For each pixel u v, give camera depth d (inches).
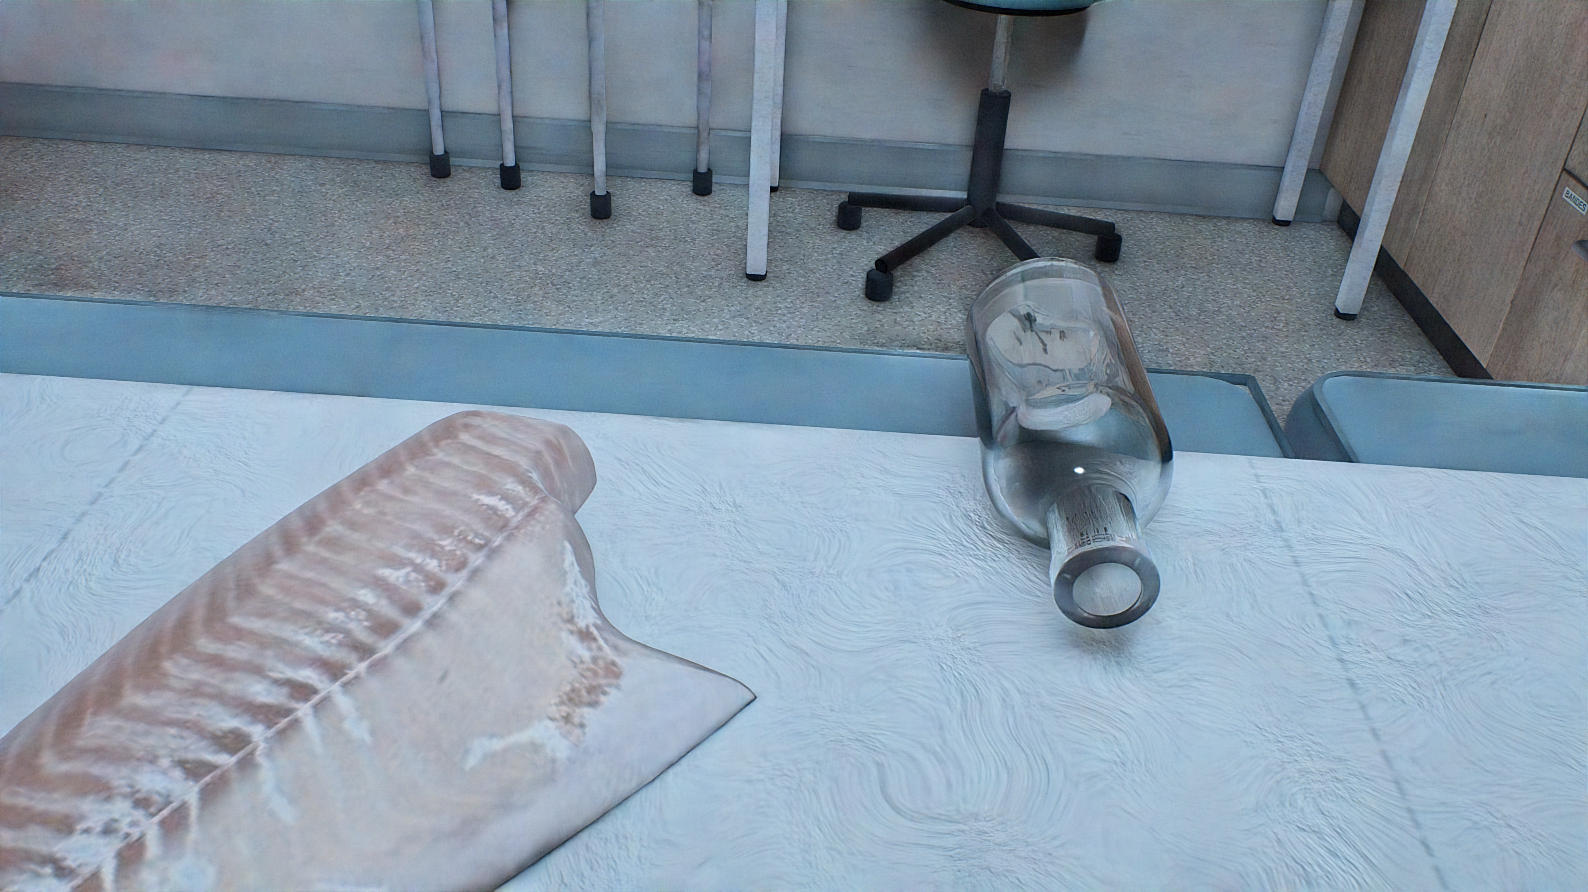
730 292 84.77
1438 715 14.68
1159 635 15.58
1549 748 14.33
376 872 11.50
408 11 95.22
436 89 94.90
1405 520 17.90
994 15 93.80
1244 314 86.20
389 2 94.93
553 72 97.22
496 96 98.35
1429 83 77.79
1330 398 21.00
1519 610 16.36
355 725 12.55
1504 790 13.77
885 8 93.83
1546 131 68.07
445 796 12.35
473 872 11.74
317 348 20.36
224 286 81.59
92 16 96.29
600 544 16.47
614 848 12.50
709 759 13.52
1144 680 14.90
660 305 82.67
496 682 13.55
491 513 15.19
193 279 82.16
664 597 15.67
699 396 19.77
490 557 14.62
